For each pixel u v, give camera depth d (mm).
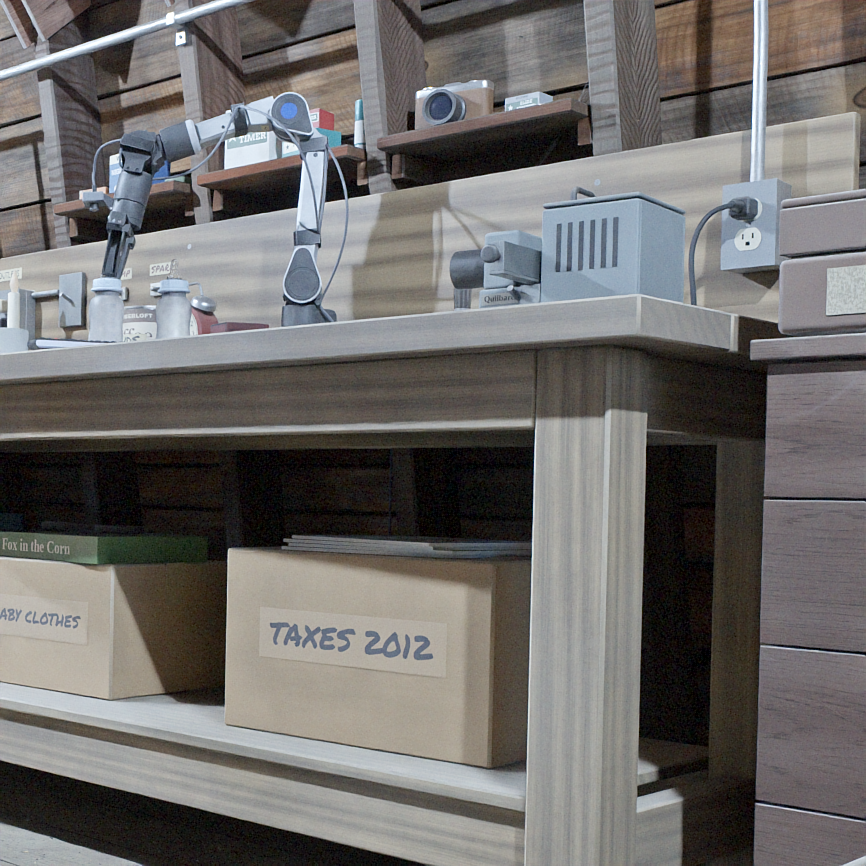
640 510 1598
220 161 2770
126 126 3070
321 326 1777
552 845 1595
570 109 2148
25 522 3548
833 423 1471
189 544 2436
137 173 2424
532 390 1616
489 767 1793
